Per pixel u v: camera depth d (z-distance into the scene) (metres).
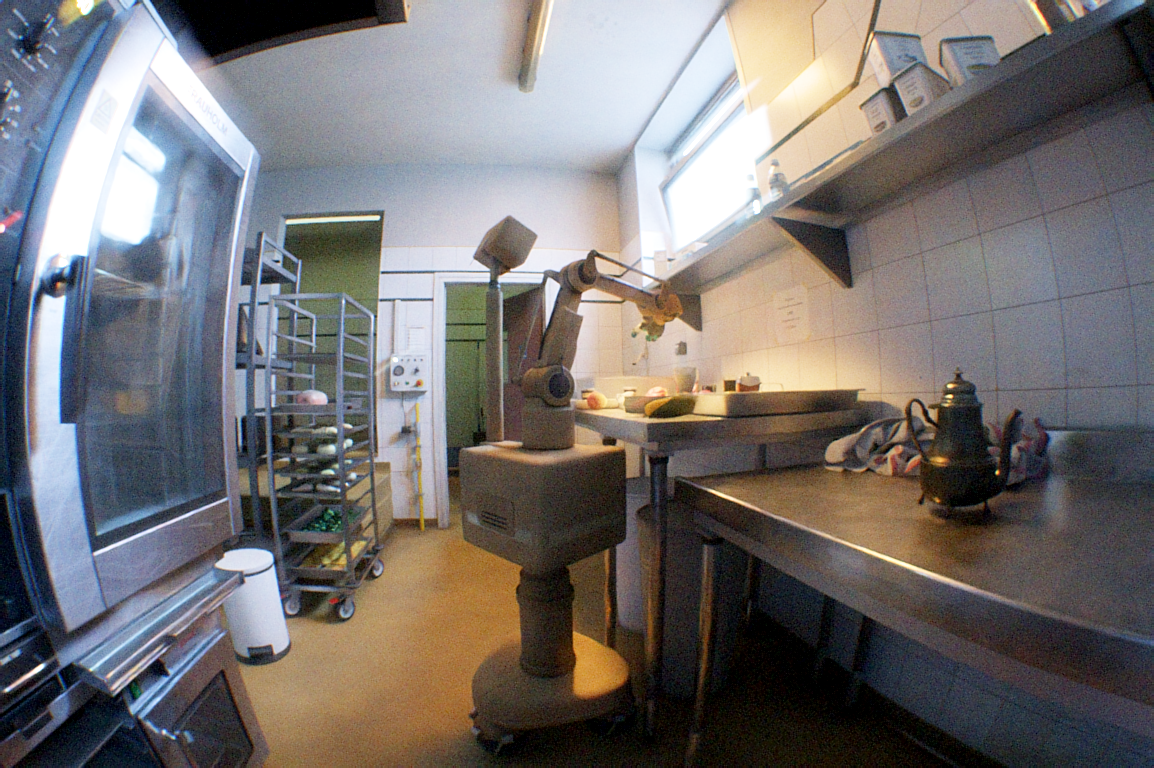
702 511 0.880
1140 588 0.130
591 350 3.679
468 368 6.152
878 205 1.069
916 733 0.772
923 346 1.000
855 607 0.488
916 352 1.025
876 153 0.826
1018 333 0.703
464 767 0.937
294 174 3.235
